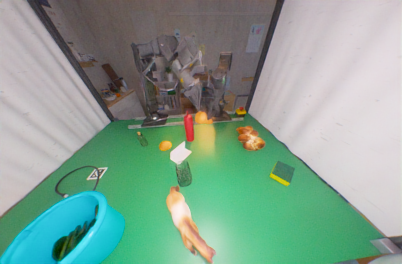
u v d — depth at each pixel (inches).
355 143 13.78
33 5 18.68
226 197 15.65
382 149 11.90
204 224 13.20
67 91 23.61
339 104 14.88
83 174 19.26
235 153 22.62
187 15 62.73
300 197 15.45
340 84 14.61
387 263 9.50
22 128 16.83
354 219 13.29
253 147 22.58
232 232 12.55
